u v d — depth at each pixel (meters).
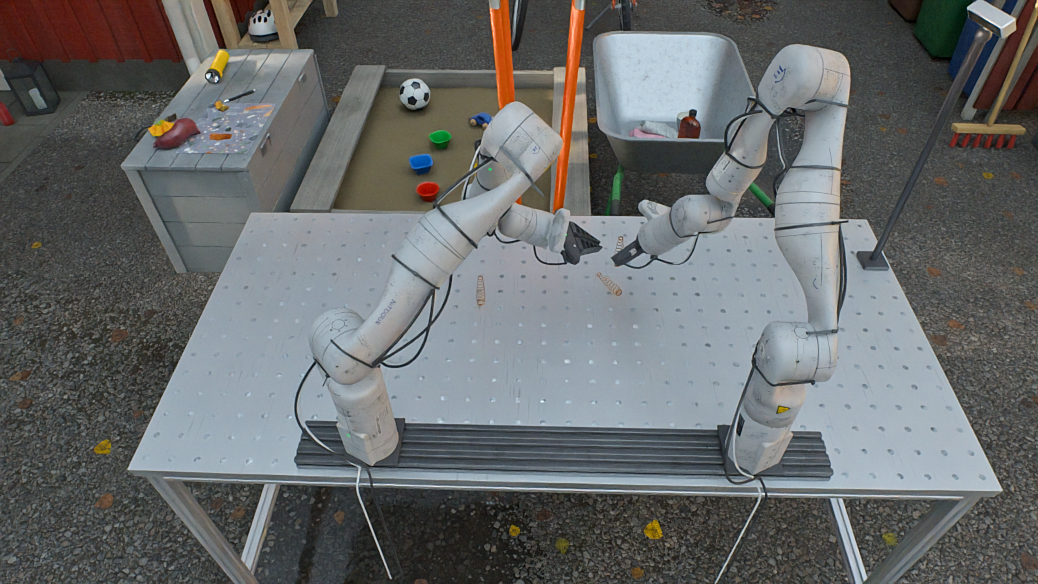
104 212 3.116
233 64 2.953
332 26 4.468
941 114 1.335
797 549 1.955
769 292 1.568
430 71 3.491
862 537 1.976
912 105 3.665
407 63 4.082
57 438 2.258
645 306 1.543
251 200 2.513
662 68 2.993
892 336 1.468
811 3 4.617
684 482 1.233
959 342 2.489
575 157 2.889
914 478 1.229
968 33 3.647
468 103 3.428
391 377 1.412
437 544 1.985
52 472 2.167
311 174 2.834
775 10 4.539
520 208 1.351
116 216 3.093
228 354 1.463
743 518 2.025
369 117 3.342
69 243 2.965
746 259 1.647
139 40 3.666
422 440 1.270
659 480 1.237
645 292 1.574
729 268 1.626
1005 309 2.600
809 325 1.015
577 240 1.443
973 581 1.877
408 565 1.943
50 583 1.914
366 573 1.928
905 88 3.794
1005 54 3.264
